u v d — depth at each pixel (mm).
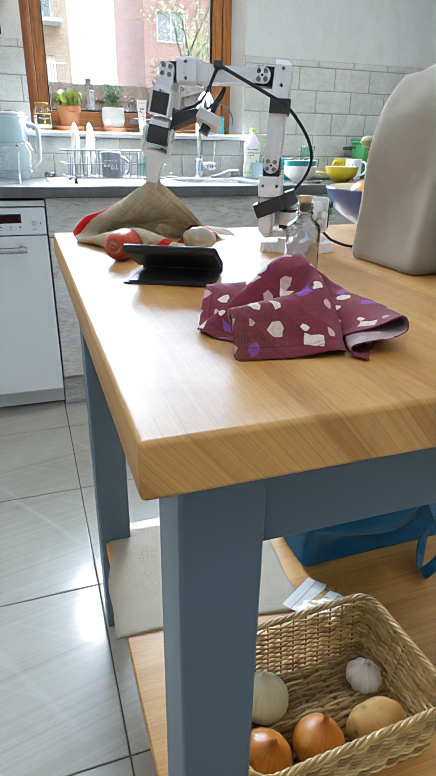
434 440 368
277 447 326
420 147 687
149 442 297
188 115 789
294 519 417
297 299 426
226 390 360
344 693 853
